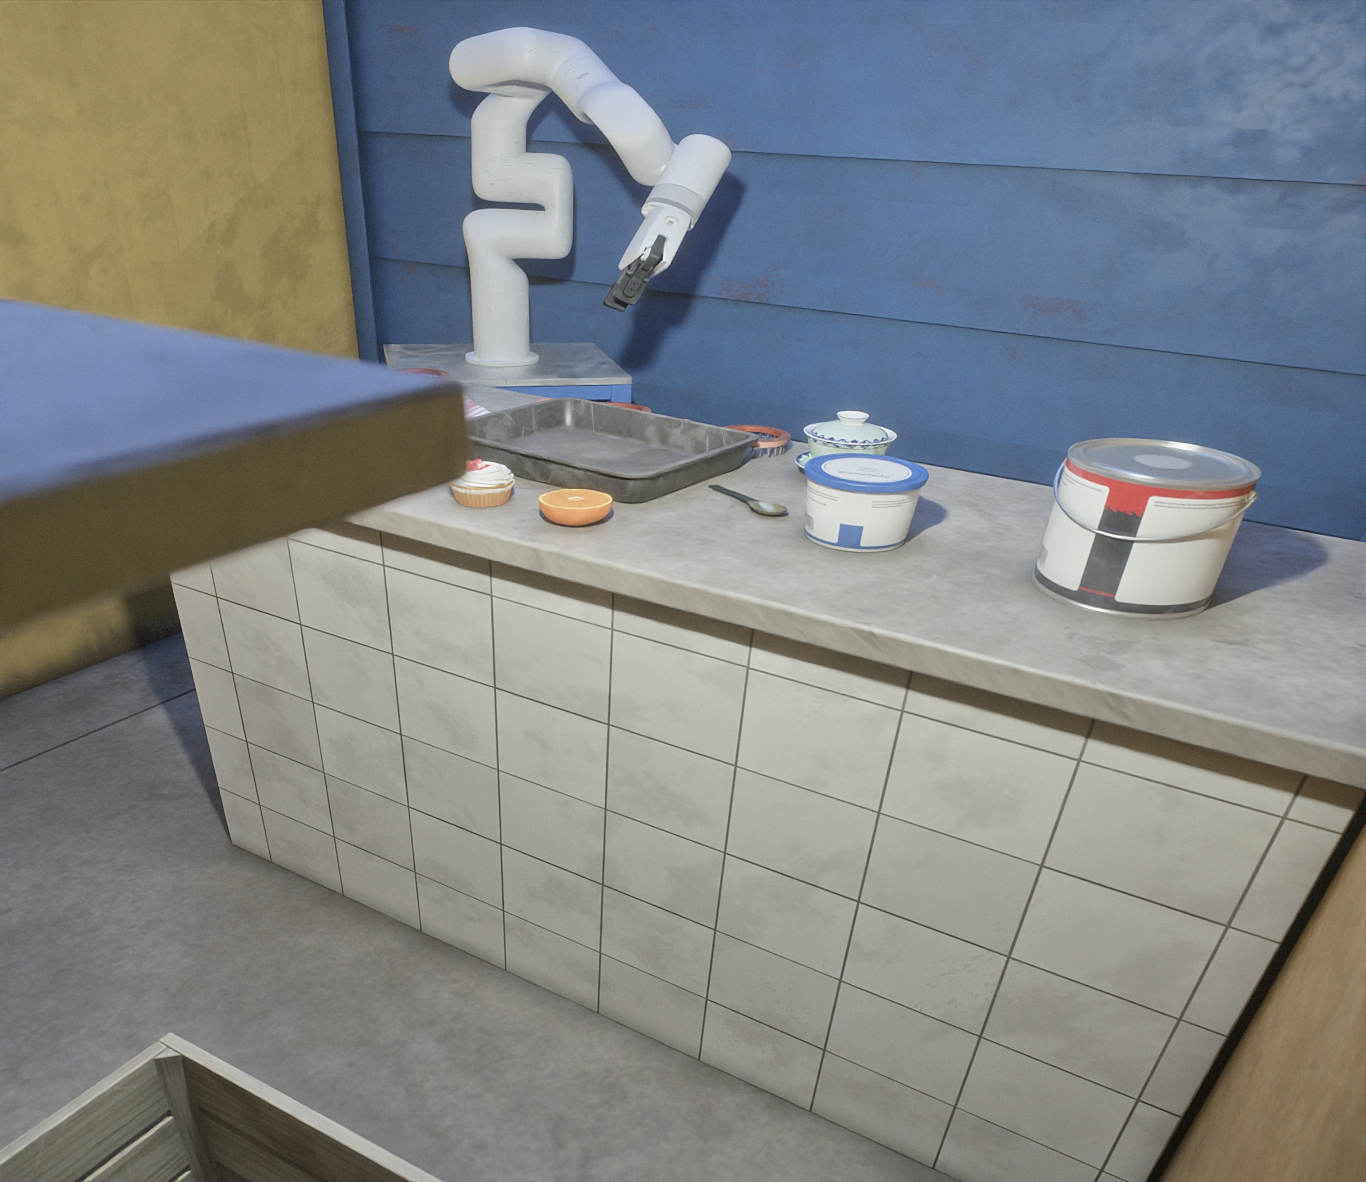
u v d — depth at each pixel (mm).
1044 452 1961
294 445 174
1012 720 947
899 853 1084
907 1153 1302
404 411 191
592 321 2310
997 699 944
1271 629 967
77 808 1884
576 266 2255
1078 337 1831
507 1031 1463
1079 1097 1118
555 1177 1266
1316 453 1743
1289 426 1744
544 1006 1506
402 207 2407
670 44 1932
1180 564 945
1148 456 981
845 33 1781
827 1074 1307
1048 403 1916
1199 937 956
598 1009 1490
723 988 1329
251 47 2130
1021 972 1078
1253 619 985
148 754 2045
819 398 2131
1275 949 924
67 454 152
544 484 1268
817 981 1237
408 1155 1285
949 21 1698
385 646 1344
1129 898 973
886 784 1051
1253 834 884
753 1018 1328
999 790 988
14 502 140
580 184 2161
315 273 2445
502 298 1911
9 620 146
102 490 150
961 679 918
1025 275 1827
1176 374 1791
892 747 1026
